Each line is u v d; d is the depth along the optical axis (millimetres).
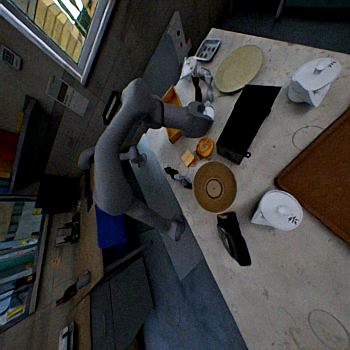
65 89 960
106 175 170
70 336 755
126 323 921
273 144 334
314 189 269
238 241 199
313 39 828
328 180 258
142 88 227
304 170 284
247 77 409
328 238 246
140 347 1192
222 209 318
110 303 910
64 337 748
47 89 901
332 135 267
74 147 1307
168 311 1134
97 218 883
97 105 1171
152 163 764
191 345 955
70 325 796
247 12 1194
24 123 795
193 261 478
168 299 1157
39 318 825
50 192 1197
